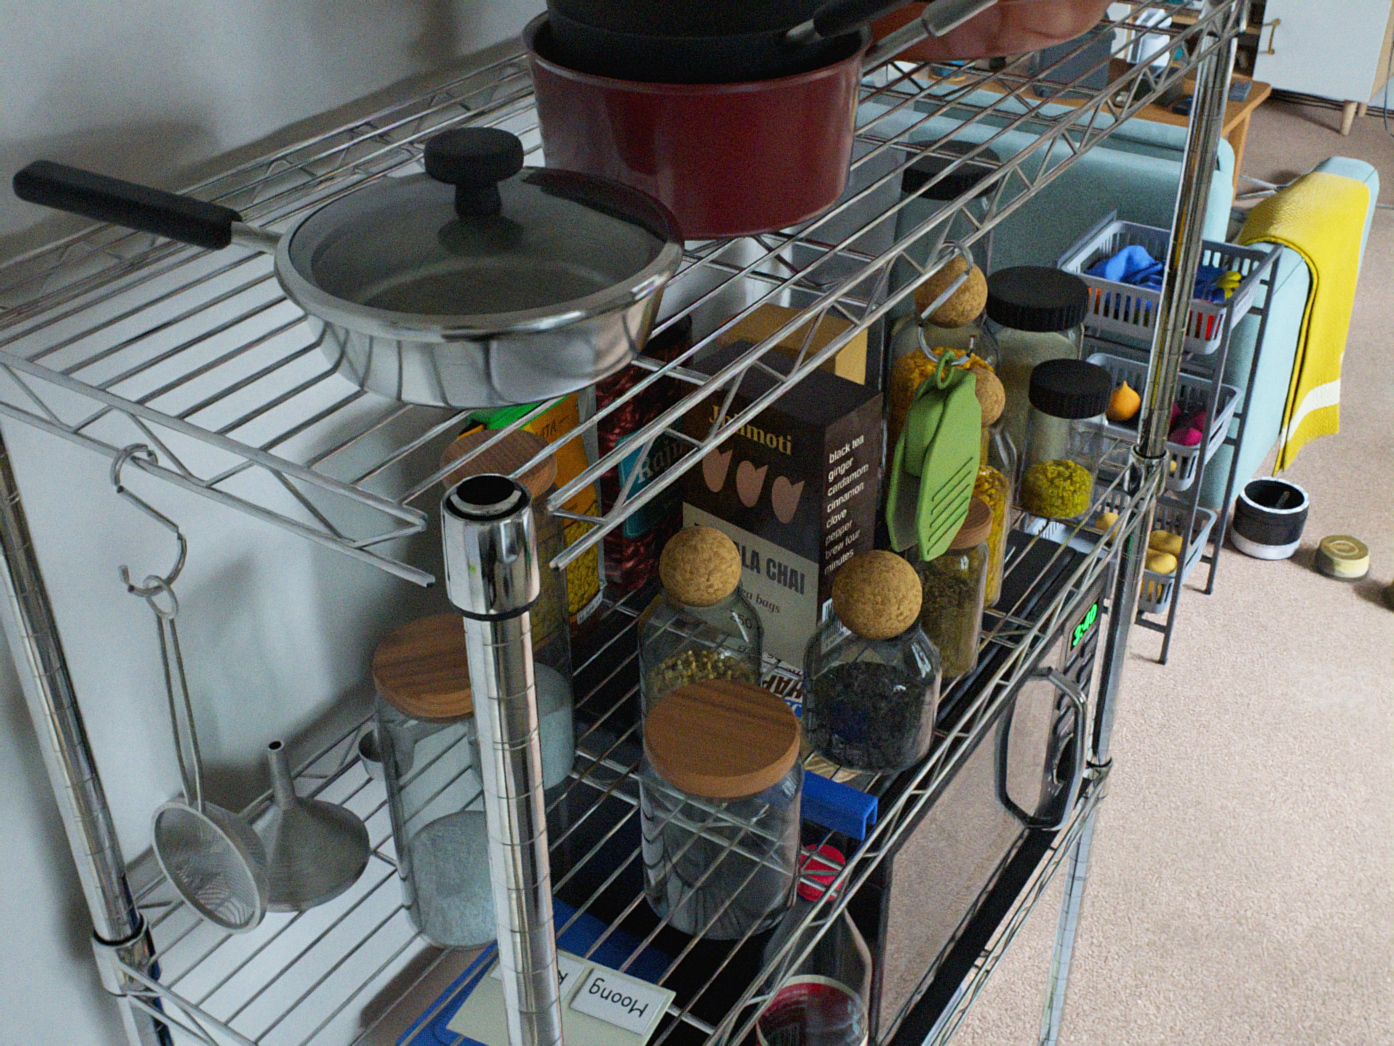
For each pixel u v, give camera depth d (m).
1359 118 5.338
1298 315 2.970
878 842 1.130
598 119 0.740
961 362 0.861
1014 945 2.321
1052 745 1.441
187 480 0.643
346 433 1.052
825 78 0.739
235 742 1.049
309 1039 0.875
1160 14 4.312
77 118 0.808
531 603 0.584
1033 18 0.988
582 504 1.115
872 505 1.110
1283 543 3.118
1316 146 5.115
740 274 0.742
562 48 0.758
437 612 1.198
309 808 0.968
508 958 0.683
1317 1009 2.220
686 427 1.115
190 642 0.986
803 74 0.726
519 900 0.662
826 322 1.167
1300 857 2.466
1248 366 2.836
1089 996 2.242
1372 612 3.001
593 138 0.748
